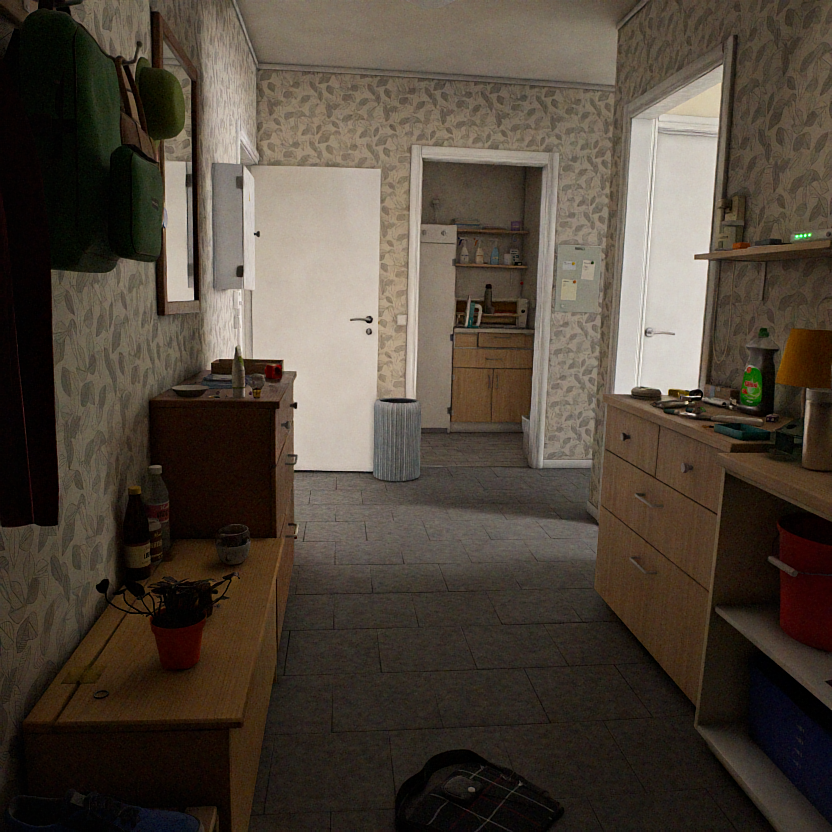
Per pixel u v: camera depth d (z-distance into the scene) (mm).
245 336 4534
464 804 1573
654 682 2165
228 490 2036
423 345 5921
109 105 1144
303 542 3323
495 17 3489
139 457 1878
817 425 1519
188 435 1997
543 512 3896
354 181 4345
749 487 1719
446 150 4484
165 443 1994
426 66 4283
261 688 1690
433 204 6300
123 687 1250
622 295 3496
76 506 1421
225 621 1521
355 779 1692
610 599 2550
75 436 1414
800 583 1543
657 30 3075
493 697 2066
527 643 2401
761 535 1744
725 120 2495
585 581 2946
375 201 4368
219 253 2931
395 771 1726
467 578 2948
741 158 2426
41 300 913
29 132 875
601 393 3748
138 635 1444
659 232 3675
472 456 5226
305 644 2352
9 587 1123
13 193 896
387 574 2969
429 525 3624
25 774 1172
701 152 3630
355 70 4349
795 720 1565
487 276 6502
